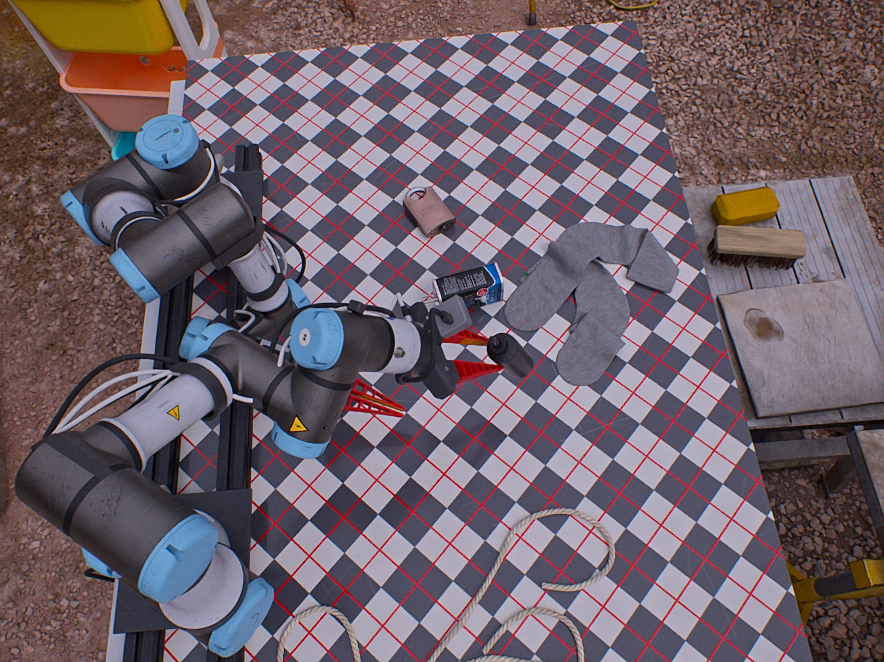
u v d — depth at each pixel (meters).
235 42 2.657
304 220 1.271
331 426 0.754
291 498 1.058
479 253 1.227
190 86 1.421
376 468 1.072
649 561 0.999
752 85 2.461
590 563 1.001
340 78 1.414
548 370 1.129
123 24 1.604
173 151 1.028
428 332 0.803
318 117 1.373
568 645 0.957
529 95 1.376
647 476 1.051
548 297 1.180
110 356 2.113
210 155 1.114
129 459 0.645
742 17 2.616
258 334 1.052
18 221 2.344
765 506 1.025
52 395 2.072
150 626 0.945
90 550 0.588
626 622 0.967
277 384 0.746
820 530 1.822
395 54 1.437
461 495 1.050
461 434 1.090
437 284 1.121
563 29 1.448
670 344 1.140
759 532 1.010
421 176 1.303
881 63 2.491
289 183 1.308
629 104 1.356
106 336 2.149
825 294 1.531
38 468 0.599
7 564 1.869
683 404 1.096
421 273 1.215
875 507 1.092
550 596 0.985
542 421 1.093
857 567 1.096
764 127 2.389
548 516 1.032
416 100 1.382
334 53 1.444
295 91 1.404
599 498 1.040
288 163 1.328
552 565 1.002
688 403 1.096
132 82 2.071
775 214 1.655
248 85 1.416
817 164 2.314
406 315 0.849
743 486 1.039
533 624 0.970
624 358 1.133
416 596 0.992
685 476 1.048
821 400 1.430
